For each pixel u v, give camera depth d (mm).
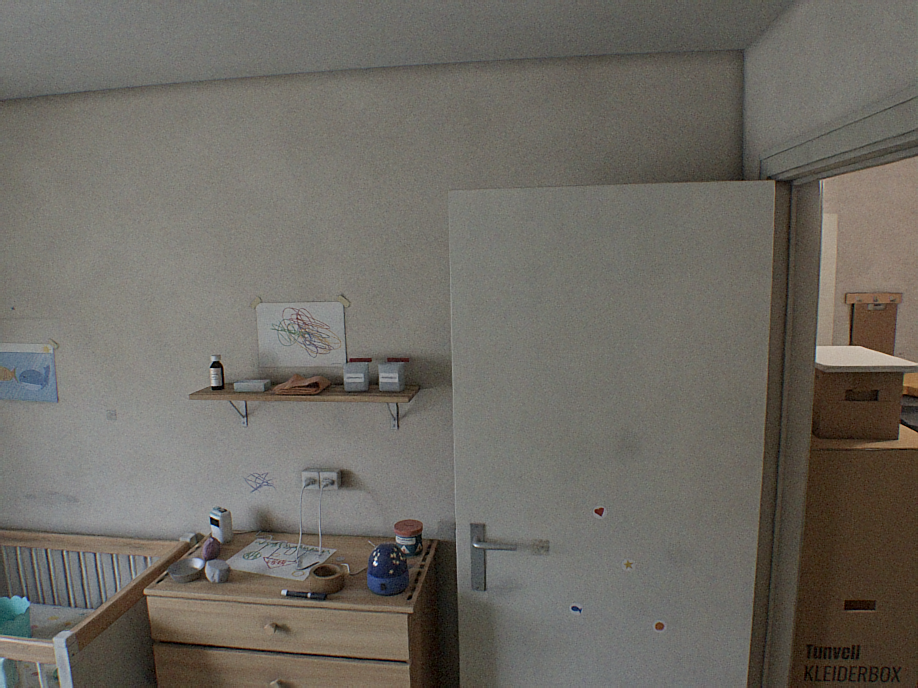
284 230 2065
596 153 1908
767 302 1602
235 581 1868
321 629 1753
